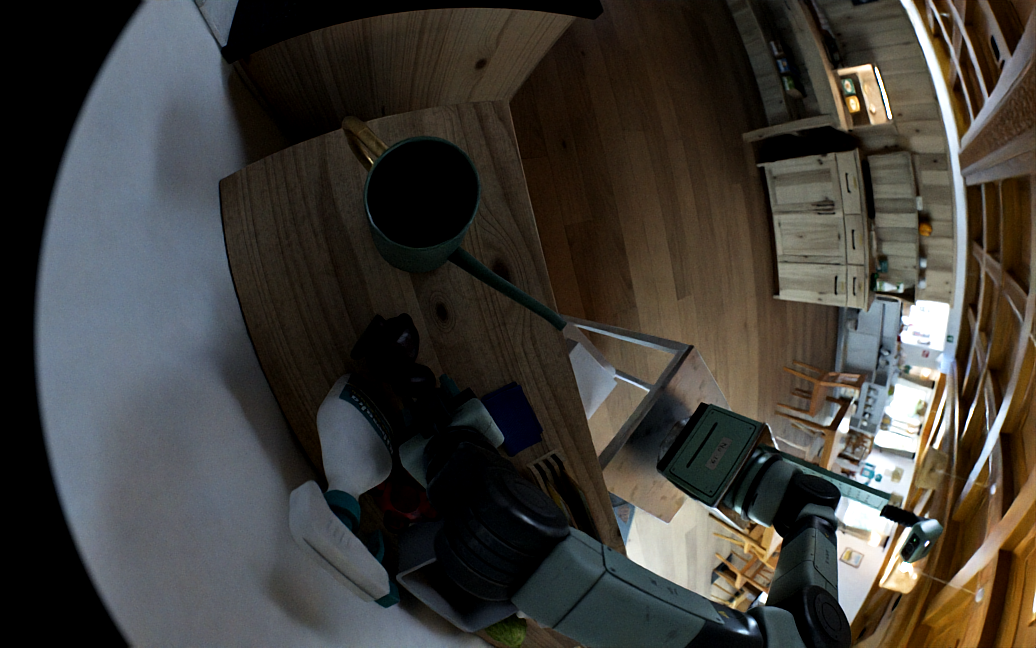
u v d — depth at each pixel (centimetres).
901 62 99.0
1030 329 92.7
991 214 201.6
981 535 101.4
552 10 36.1
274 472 20.1
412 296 35.1
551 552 16.0
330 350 30.0
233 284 21.0
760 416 280.9
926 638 81.9
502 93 66.7
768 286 249.0
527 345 44.9
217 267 17.6
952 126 266.4
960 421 285.6
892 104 126.0
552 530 16.2
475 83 57.1
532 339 45.2
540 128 123.1
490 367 42.4
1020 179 91.7
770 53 154.0
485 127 35.8
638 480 72.8
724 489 53.2
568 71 123.2
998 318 178.9
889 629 138.1
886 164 154.5
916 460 532.2
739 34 194.0
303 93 30.1
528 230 42.2
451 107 32.5
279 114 30.6
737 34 192.3
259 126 25.8
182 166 9.1
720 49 180.9
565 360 48.8
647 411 70.3
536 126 121.9
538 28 41.9
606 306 158.3
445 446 21.7
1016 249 133.1
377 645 18.1
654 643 13.7
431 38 34.8
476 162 36.3
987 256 226.3
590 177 141.3
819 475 55.6
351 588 11.5
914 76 97.0
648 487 75.6
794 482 48.3
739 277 220.5
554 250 138.1
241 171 18.4
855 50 124.3
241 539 10.5
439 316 37.5
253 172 19.6
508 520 15.3
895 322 346.5
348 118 16.7
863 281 178.1
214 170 15.3
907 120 122.4
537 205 129.9
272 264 24.0
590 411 131.7
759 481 52.3
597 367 130.0
